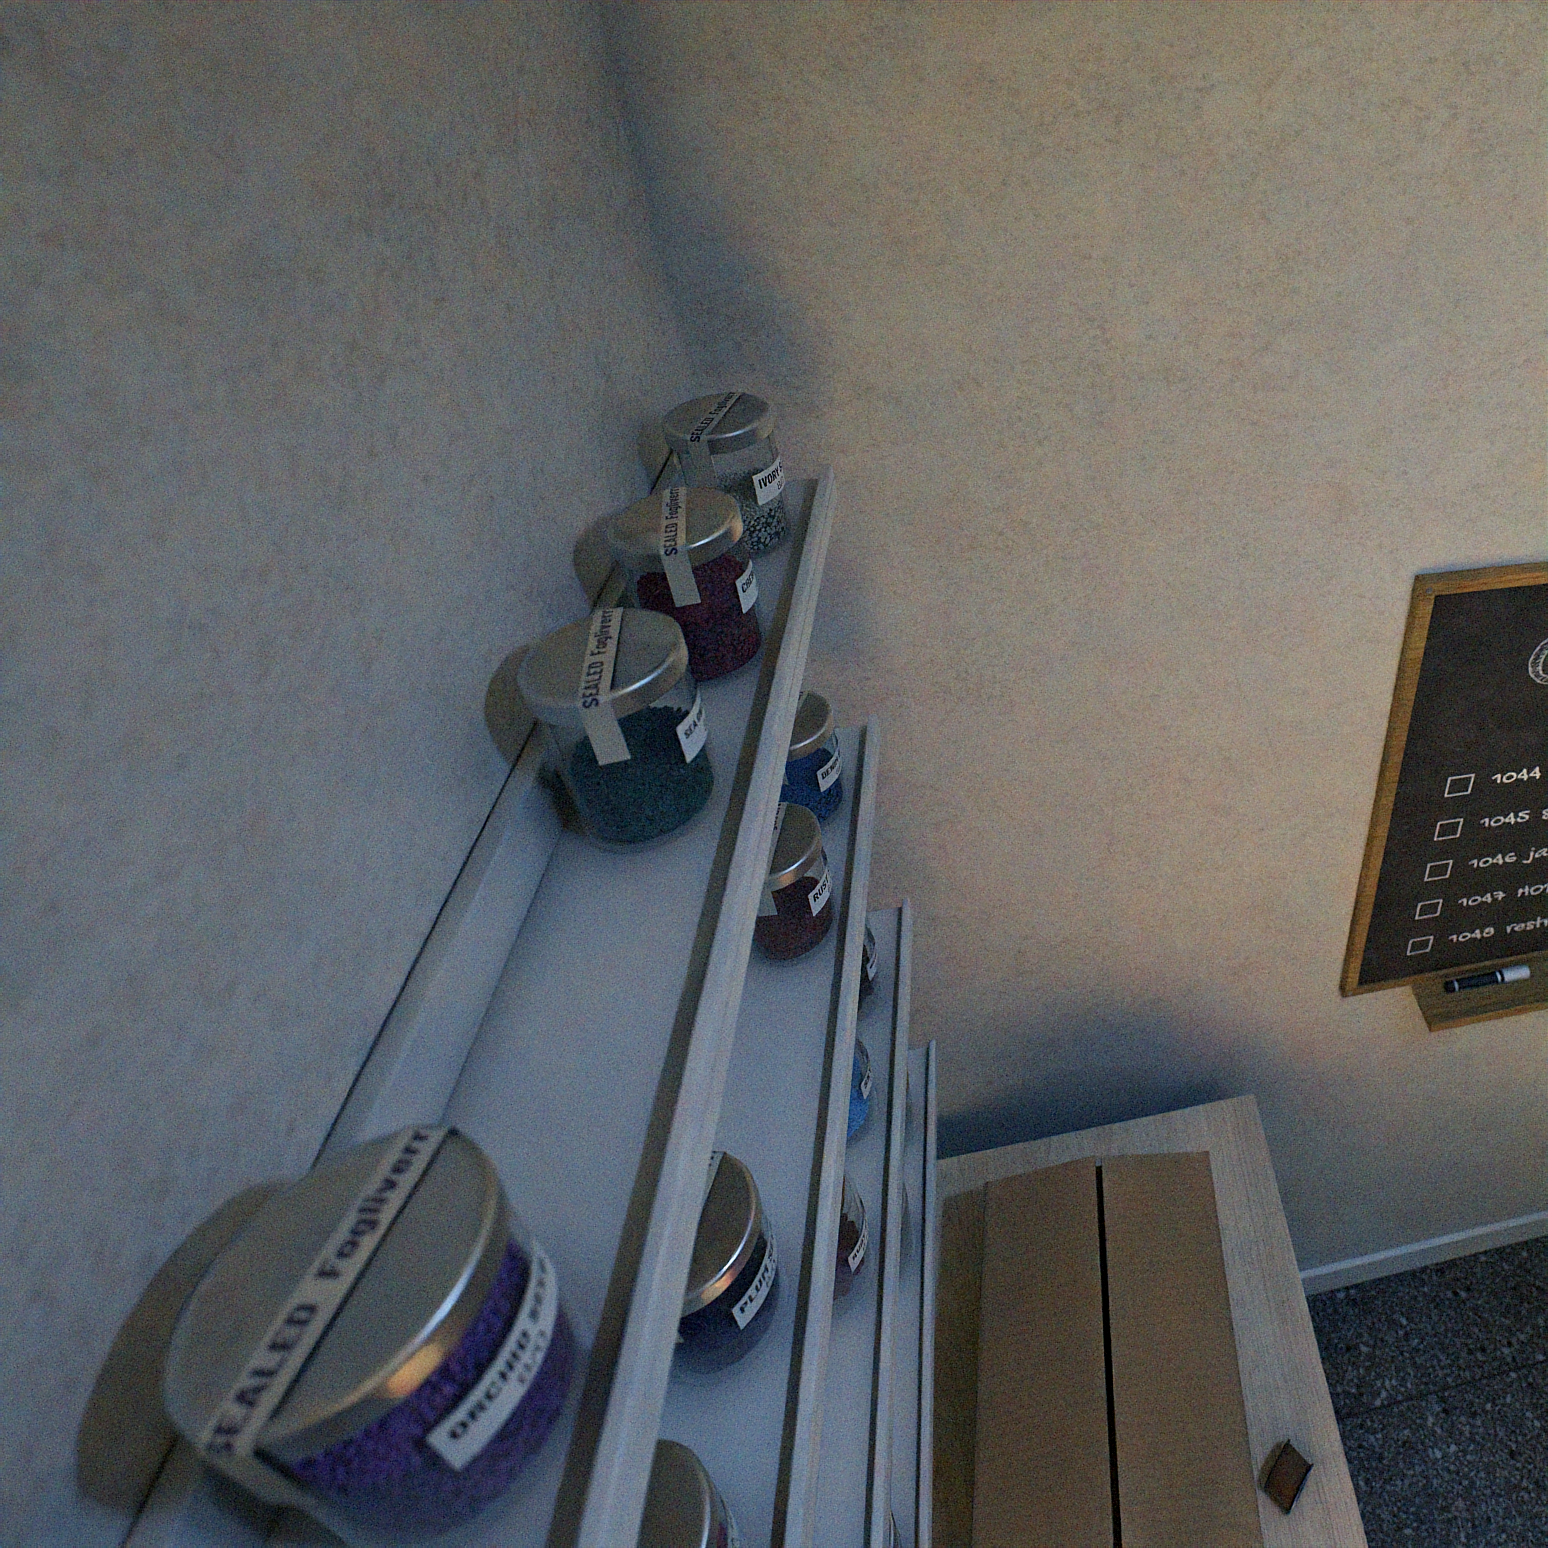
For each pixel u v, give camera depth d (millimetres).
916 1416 868
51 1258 226
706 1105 363
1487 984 1404
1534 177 828
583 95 592
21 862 226
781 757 516
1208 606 993
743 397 650
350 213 364
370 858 346
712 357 760
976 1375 1123
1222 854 1198
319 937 319
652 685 421
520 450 479
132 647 259
